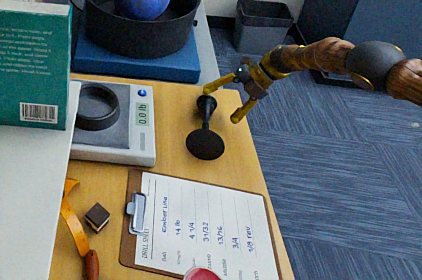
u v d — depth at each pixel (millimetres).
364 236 2087
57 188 625
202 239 1018
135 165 1167
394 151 2509
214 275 866
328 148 2479
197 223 1047
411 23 2581
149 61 1609
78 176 1128
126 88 1329
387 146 2534
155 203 1079
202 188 1123
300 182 2281
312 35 3026
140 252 983
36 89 670
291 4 3238
